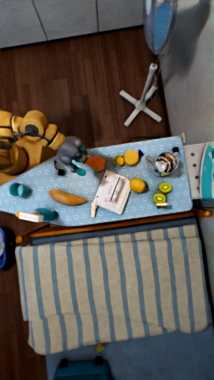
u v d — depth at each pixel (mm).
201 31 1089
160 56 1772
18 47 1952
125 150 963
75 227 1395
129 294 1250
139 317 1239
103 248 1263
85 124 1880
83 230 1315
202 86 1154
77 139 643
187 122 1419
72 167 704
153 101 1868
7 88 1931
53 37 1841
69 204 918
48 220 957
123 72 1896
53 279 1273
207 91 1110
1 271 1828
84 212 953
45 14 1613
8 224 1852
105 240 1341
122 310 1246
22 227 1845
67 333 1282
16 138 605
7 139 594
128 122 1835
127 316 1242
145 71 1888
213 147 969
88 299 1258
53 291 1269
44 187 967
